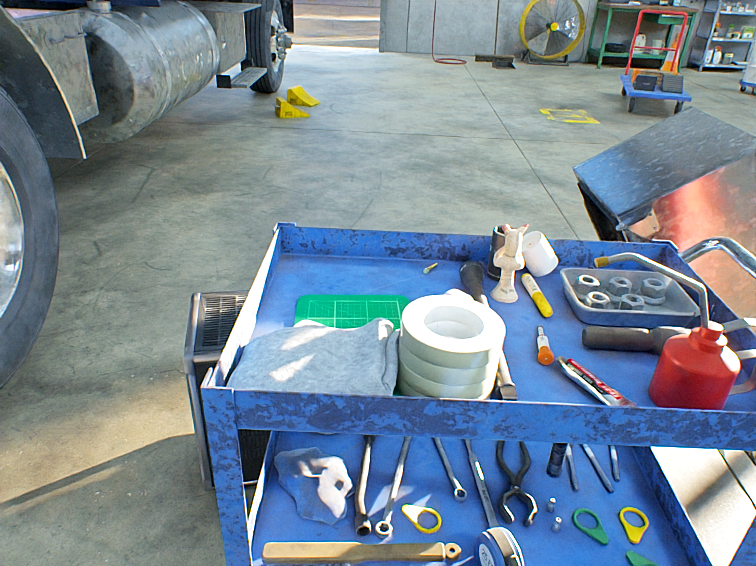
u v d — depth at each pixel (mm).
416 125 5227
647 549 941
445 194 3701
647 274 984
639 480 1069
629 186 1976
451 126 5255
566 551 931
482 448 1121
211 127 4843
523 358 809
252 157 4184
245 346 801
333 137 4750
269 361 723
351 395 640
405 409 649
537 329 875
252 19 5477
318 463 1035
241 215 3251
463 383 669
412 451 1106
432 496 1015
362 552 870
